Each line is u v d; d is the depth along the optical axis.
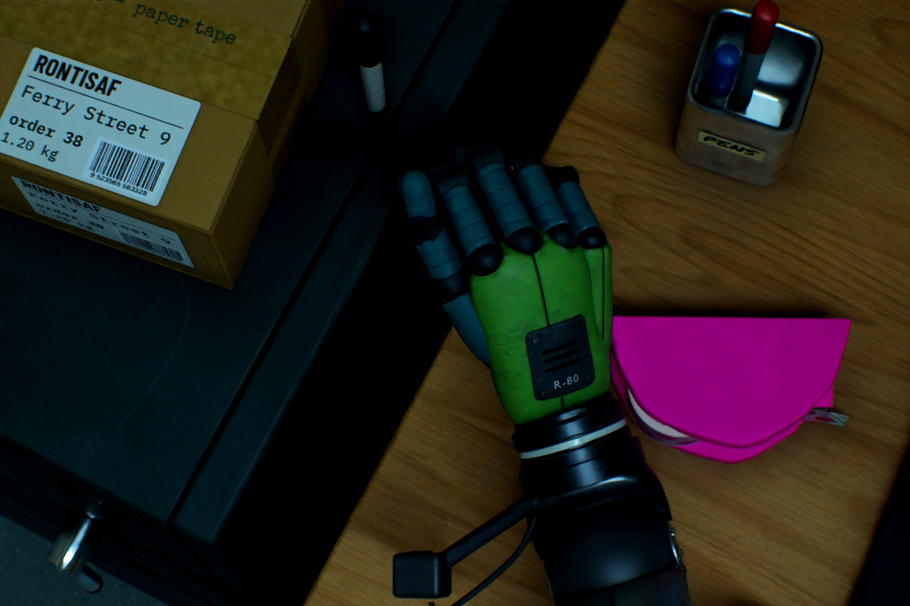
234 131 1.077
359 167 1.186
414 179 1.011
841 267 1.222
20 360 1.159
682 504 1.185
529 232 1.018
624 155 1.246
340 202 1.180
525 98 1.420
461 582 1.177
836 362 1.151
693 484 1.188
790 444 1.193
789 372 1.151
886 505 1.181
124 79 1.086
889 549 1.158
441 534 1.185
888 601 1.149
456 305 1.034
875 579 1.153
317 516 1.408
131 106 1.082
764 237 1.229
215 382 1.152
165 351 1.158
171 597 1.767
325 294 1.165
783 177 1.240
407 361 1.465
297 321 1.161
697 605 1.168
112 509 1.224
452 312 1.037
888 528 1.161
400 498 1.192
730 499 1.185
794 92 1.239
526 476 1.061
